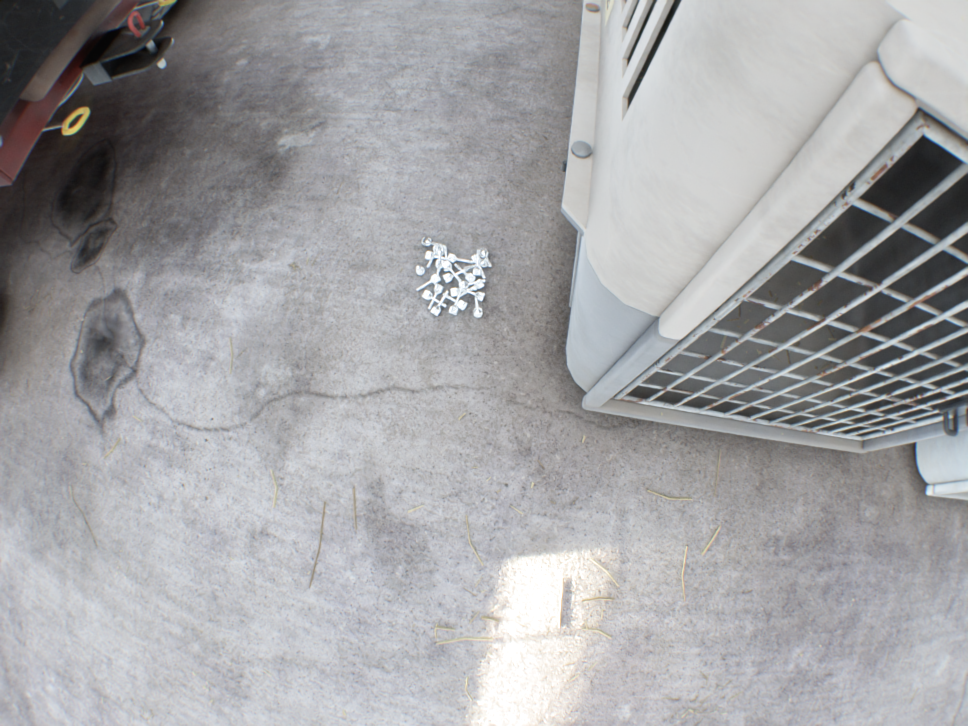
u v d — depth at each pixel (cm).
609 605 60.5
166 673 56.1
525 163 78.2
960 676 50.7
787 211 17.6
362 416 67.5
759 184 19.2
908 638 55.1
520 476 65.3
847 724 51.7
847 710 52.6
